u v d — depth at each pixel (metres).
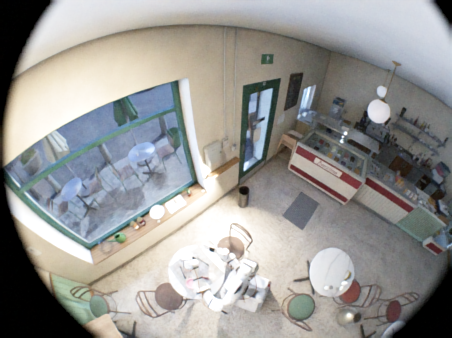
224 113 1.885
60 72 0.460
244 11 0.590
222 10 0.573
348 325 0.873
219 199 2.917
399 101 2.837
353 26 0.430
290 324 1.176
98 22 0.303
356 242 2.140
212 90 1.584
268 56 1.937
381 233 2.171
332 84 4.238
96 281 1.177
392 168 3.249
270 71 2.151
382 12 0.187
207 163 2.051
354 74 3.562
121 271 1.519
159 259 1.877
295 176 3.534
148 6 0.341
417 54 0.315
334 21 0.464
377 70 2.980
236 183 3.136
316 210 2.797
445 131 1.862
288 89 2.816
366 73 3.272
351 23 0.400
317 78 3.846
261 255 2.119
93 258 1.170
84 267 0.985
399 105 2.879
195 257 1.467
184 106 1.613
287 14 0.554
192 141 1.881
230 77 1.670
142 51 0.866
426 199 1.734
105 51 0.656
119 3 0.227
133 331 0.762
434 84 0.642
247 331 1.122
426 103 2.171
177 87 1.509
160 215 1.905
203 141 1.867
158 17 0.554
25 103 0.299
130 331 0.755
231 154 2.474
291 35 1.688
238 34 1.406
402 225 2.077
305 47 2.552
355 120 4.173
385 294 1.143
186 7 0.461
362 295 1.300
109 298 1.062
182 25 0.965
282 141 3.966
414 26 0.148
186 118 1.711
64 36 0.237
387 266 1.570
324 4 0.303
